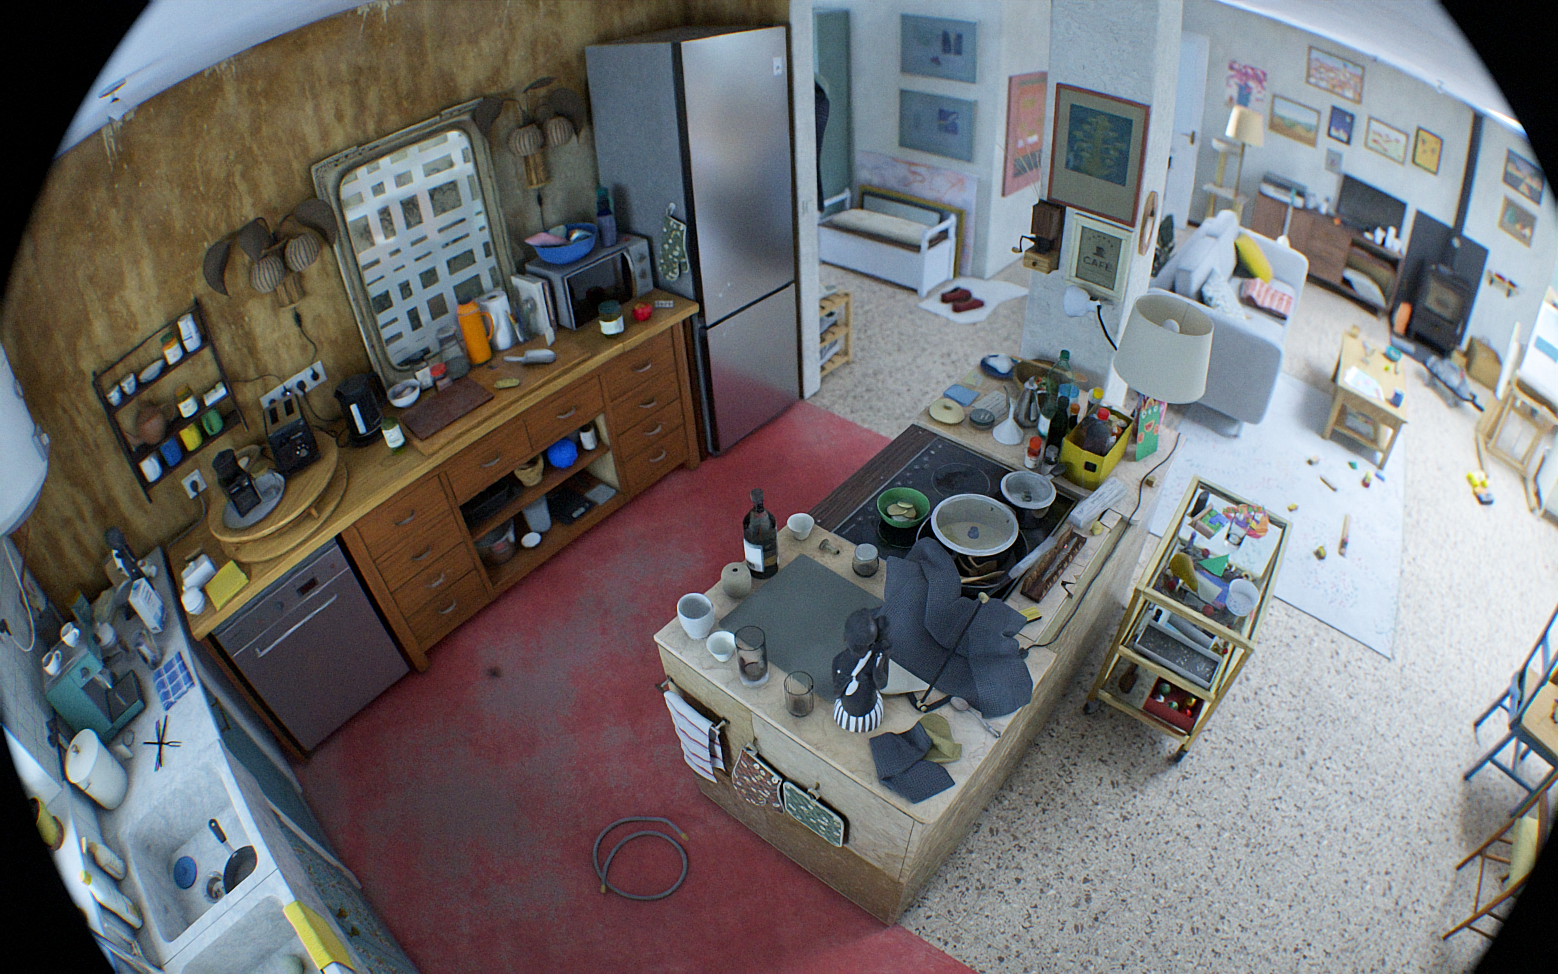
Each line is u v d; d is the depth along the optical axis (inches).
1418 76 127.46
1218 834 84.68
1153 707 93.45
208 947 41.45
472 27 90.56
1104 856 85.19
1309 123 193.31
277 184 78.93
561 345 114.76
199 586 76.93
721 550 130.14
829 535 84.45
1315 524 128.46
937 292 201.15
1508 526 123.51
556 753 100.52
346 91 80.26
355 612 95.01
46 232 48.81
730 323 132.31
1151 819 88.26
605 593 123.38
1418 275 191.50
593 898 84.08
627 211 124.30
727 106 107.61
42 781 40.43
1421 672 98.20
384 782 94.98
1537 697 69.62
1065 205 90.96
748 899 84.48
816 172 138.70
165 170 62.30
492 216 109.83
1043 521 85.10
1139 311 89.70
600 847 89.70
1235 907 75.85
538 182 116.14
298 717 91.25
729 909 83.44
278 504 82.76
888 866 69.39
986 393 104.56
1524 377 120.64
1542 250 139.58
